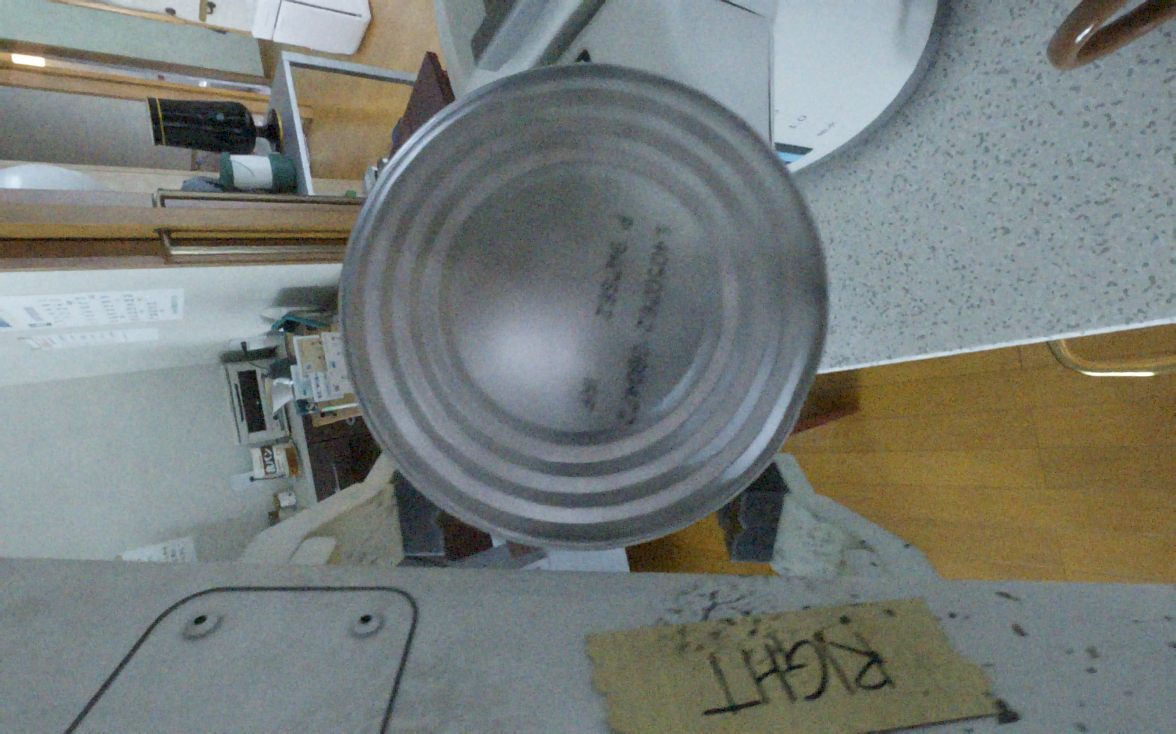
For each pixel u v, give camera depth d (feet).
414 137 0.301
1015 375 3.526
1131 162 0.990
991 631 0.231
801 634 0.226
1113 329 1.043
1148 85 0.961
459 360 0.294
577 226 0.293
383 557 0.367
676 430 0.283
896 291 1.330
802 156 1.281
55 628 0.220
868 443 4.332
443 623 0.227
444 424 0.293
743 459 0.281
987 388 3.656
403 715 0.193
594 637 0.222
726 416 0.282
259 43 17.942
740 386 0.283
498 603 0.237
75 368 6.954
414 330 0.297
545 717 0.194
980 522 3.801
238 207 4.202
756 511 0.371
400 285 0.299
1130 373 1.285
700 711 0.196
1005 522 3.685
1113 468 3.222
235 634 0.220
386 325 0.298
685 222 0.289
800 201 0.286
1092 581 3.372
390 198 0.302
